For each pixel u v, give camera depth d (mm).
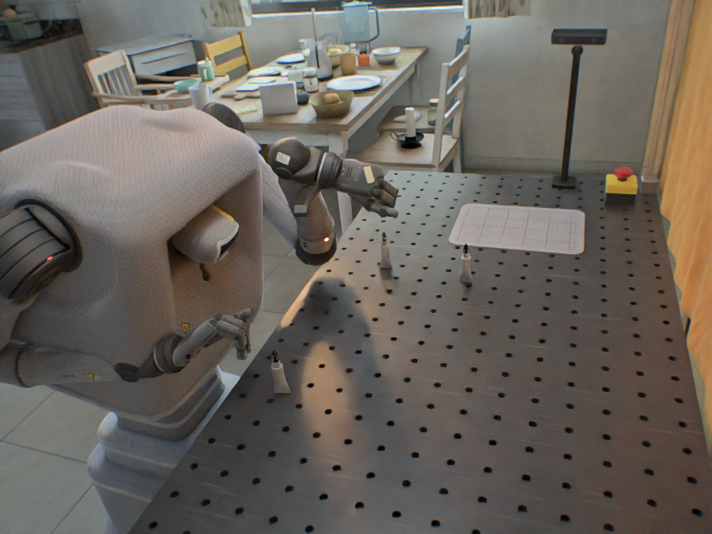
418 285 1241
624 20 3054
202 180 960
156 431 1251
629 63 3149
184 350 929
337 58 3052
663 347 1012
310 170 1006
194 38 3903
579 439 859
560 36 1412
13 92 3879
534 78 3343
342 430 913
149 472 1274
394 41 3490
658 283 1174
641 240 1320
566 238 1351
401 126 3145
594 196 1527
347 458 865
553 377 973
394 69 2995
